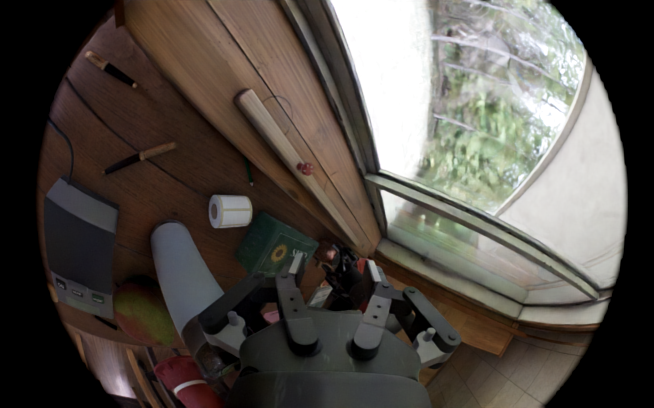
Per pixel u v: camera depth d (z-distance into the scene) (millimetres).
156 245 179
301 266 144
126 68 81
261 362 51
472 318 945
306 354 59
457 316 1005
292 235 413
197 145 237
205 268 192
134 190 167
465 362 1110
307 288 780
